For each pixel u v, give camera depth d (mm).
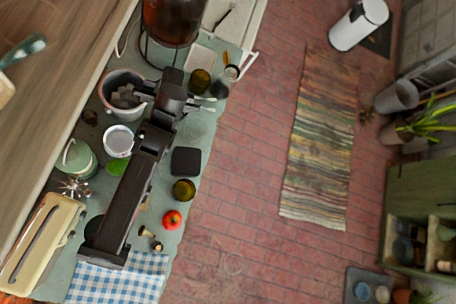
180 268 1703
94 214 849
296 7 2485
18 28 323
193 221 1789
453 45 2222
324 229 2095
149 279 855
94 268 811
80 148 696
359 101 2495
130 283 840
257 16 1251
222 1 1201
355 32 2302
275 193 2024
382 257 2163
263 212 1961
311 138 2228
